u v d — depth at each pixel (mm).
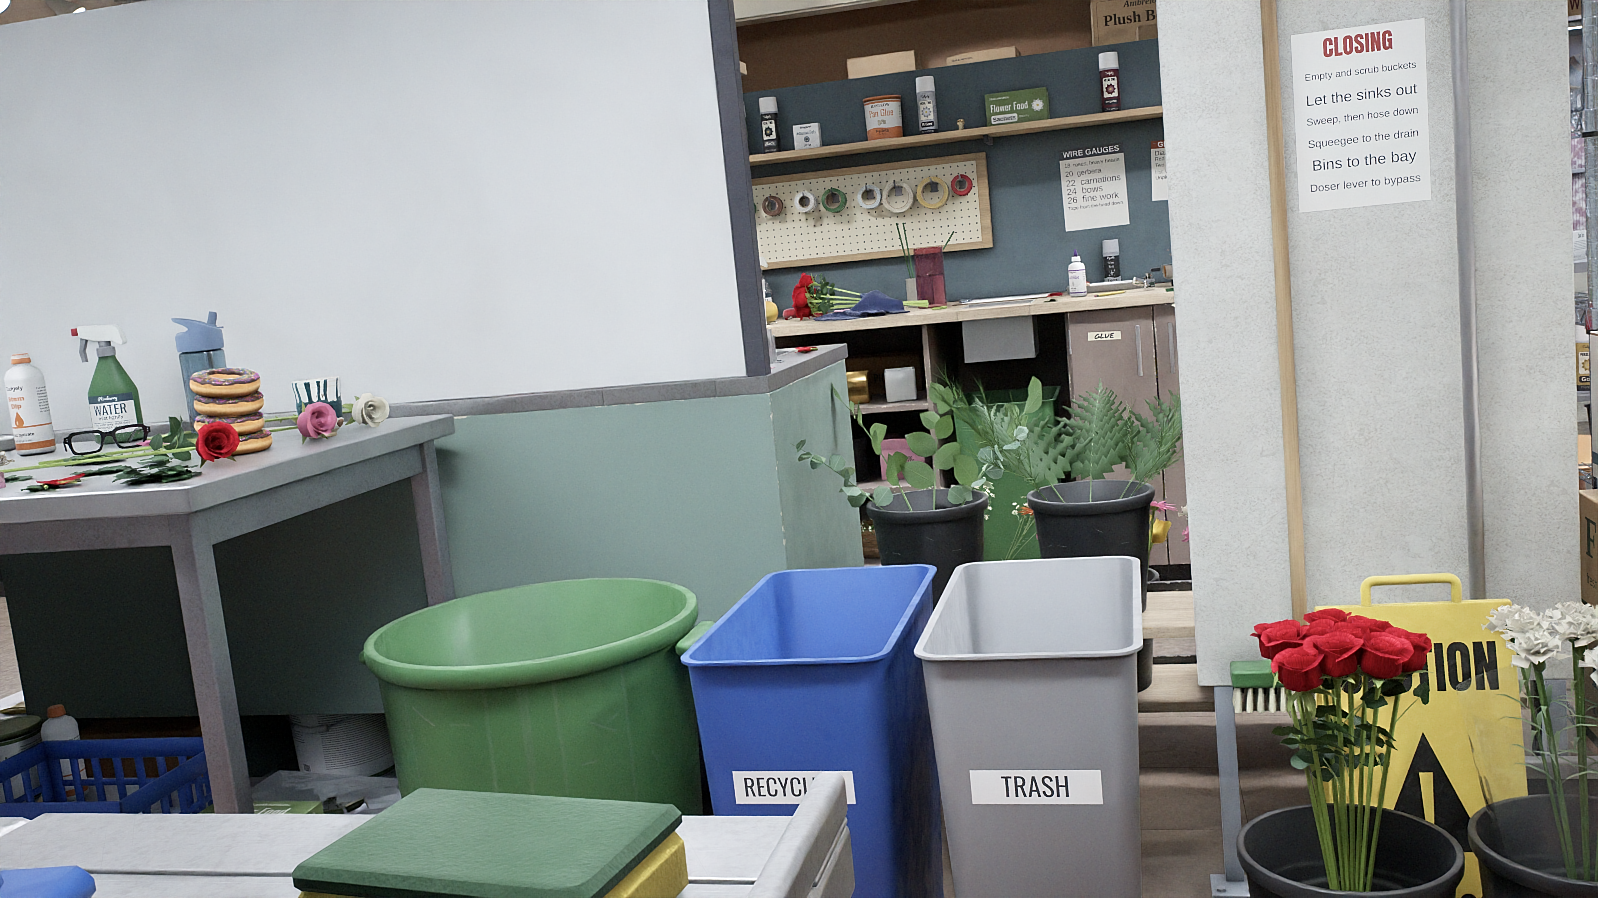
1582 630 1579
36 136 2730
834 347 3030
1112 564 2090
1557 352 2064
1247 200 2135
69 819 587
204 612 1889
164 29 2627
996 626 2143
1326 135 2093
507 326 2552
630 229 2467
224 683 1917
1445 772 1907
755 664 1727
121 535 1912
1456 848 1660
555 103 2464
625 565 2567
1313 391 2155
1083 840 1680
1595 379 2287
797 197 4851
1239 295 2159
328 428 2238
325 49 2554
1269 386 2169
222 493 1893
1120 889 1682
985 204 4754
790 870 430
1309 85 2088
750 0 6395
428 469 2503
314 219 2613
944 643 1876
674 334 2477
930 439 2895
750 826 508
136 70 2654
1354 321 2125
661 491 2527
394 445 2337
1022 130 4570
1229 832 2293
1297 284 2136
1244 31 2098
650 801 1950
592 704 1876
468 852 431
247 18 2582
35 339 2804
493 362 2570
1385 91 2064
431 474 2511
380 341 2619
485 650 2273
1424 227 2081
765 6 6383
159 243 2701
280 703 2795
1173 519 4124
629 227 2467
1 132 2748
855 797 1740
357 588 2711
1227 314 2167
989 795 1697
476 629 2264
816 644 2218
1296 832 1817
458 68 2497
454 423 2605
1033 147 4715
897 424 4987
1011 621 2137
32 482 2069
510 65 2473
